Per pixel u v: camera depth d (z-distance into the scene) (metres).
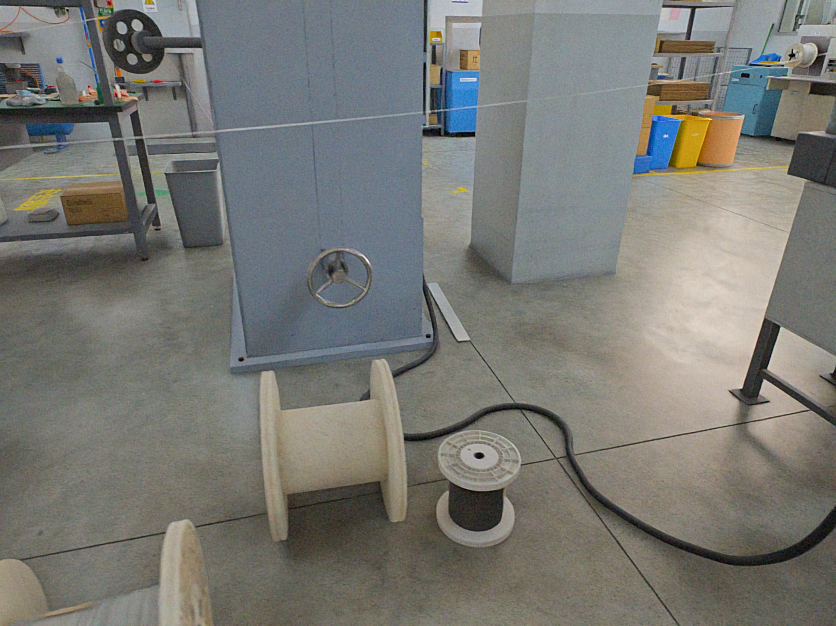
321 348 2.178
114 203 3.041
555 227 2.768
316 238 1.987
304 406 1.894
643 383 2.037
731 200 4.342
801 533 1.425
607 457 1.677
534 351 2.237
